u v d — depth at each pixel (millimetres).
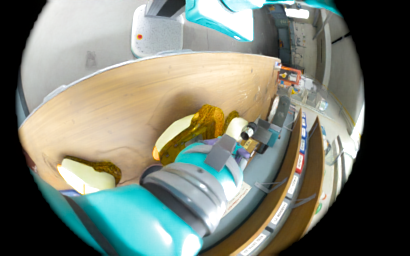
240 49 1654
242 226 158
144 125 136
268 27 2446
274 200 161
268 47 2722
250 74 280
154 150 129
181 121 156
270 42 2812
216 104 217
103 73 84
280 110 351
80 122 76
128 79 106
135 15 474
